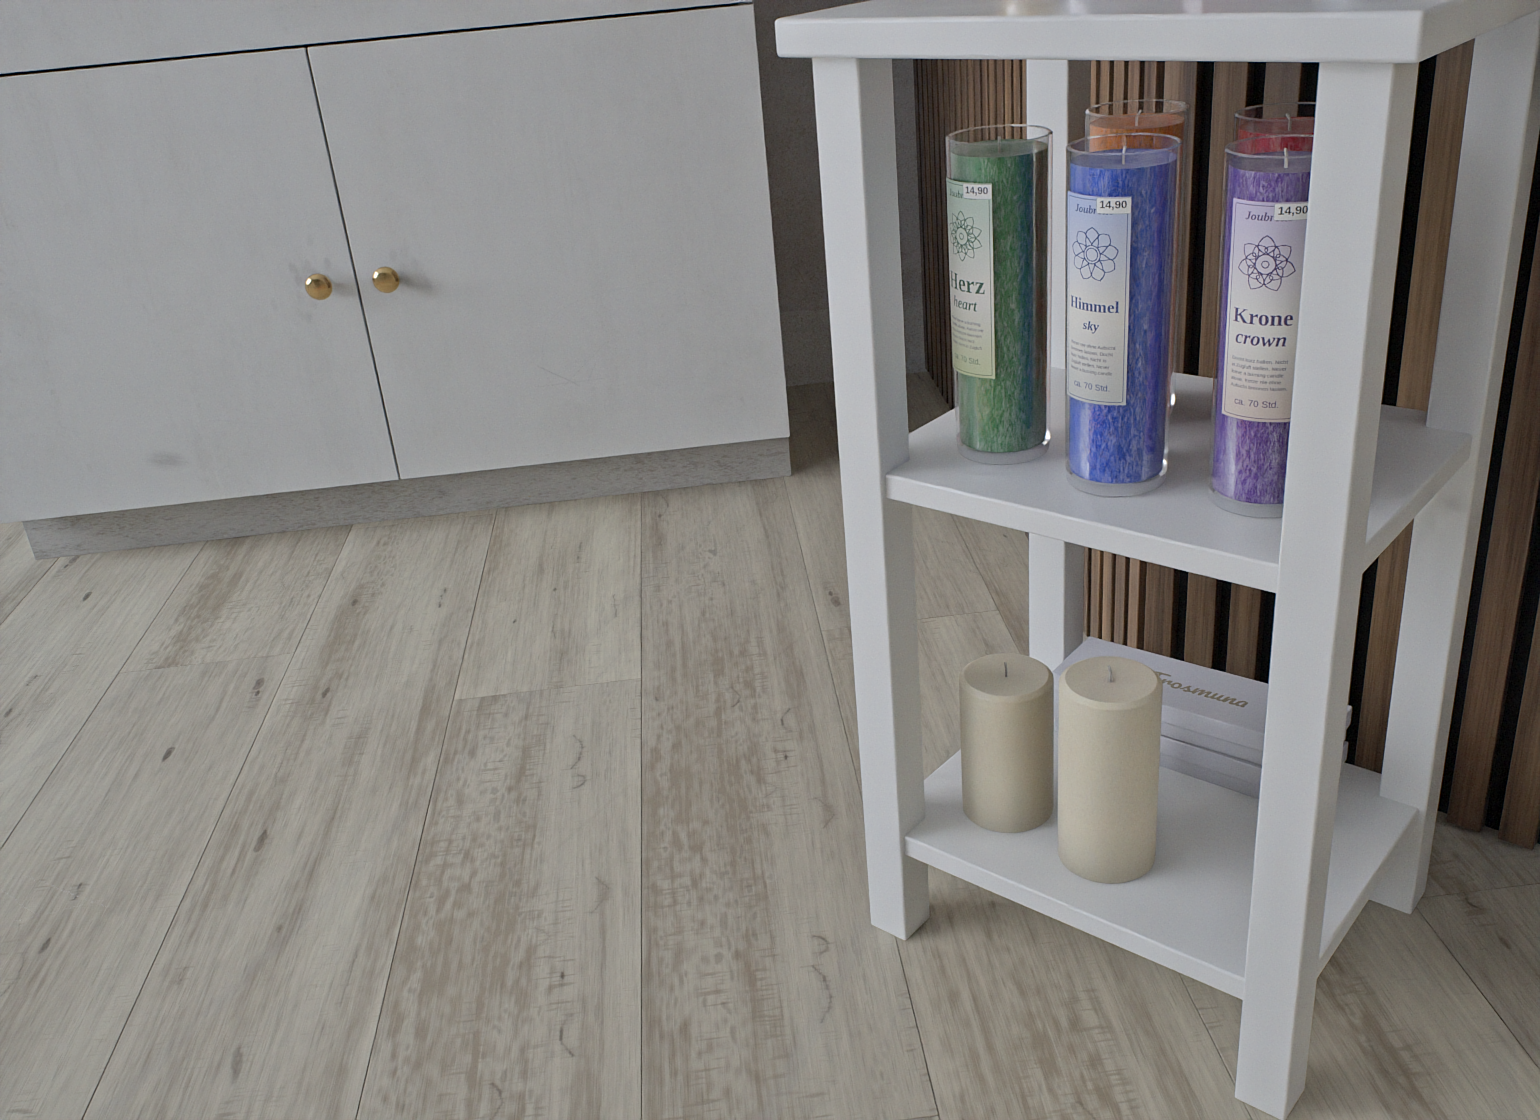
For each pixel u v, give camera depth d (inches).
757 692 57.69
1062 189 40.84
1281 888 33.46
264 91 65.07
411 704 59.18
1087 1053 38.94
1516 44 31.97
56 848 51.95
